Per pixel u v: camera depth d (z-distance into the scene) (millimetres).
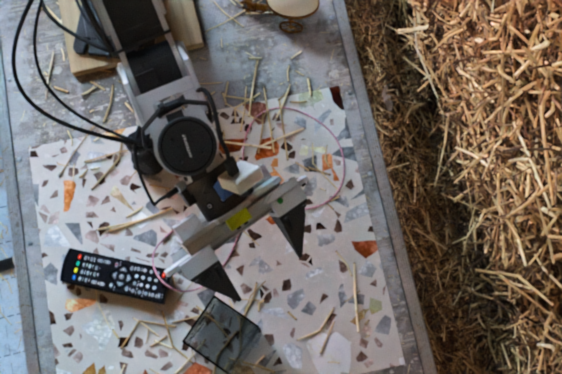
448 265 1485
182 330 1164
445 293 1609
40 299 1178
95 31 922
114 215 1211
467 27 1059
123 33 891
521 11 869
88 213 1212
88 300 1177
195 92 879
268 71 1274
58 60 1280
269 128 1245
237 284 1182
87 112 1256
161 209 1213
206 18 1299
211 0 1308
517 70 886
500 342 1355
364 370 1149
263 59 1280
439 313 1772
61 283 1183
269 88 1266
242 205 924
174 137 831
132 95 867
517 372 1176
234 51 1283
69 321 1168
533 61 892
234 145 1240
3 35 1292
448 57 1171
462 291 1415
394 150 1764
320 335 1162
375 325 1166
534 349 1113
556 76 854
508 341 1321
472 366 1555
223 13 1302
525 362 1139
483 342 1431
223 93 1259
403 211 1769
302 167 1230
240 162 887
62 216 1211
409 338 1161
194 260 919
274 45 1286
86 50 1267
